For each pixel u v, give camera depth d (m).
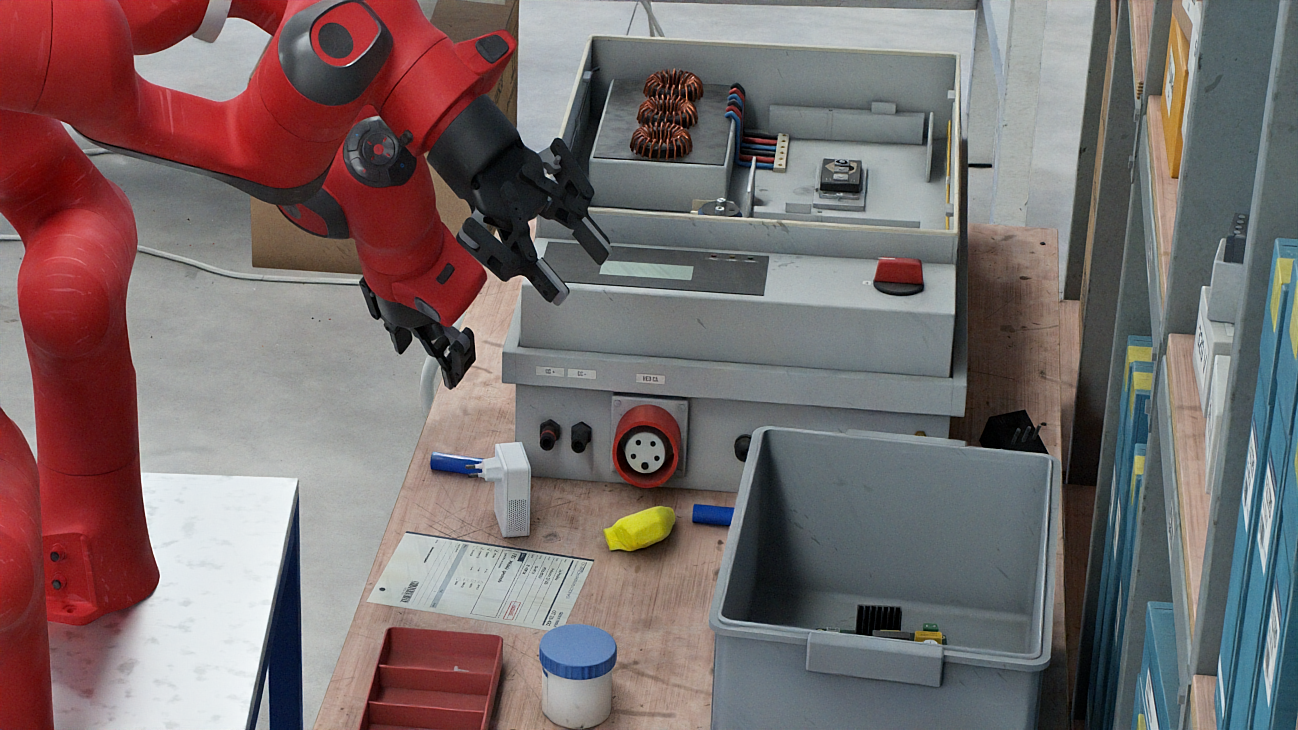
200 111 2.635
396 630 2.953
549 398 3.234
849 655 2.633
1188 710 2.062
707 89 3.699
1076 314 4.106
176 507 3.365
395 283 2.909
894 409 3.151
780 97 3.722
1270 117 1.877
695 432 3.219
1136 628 2.616
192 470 5.101
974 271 3.720
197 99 2.641
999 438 3.228
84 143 6.348
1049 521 2.819
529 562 3.117
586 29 6.906
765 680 2.681
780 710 2.690
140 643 3.116
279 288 5.724
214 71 6.701
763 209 3.447
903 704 2.658
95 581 3.147
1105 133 3.513
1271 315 1.849
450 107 2.611
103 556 3.145
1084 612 3.197
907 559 3.003
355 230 2.868
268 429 5.228
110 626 3.146
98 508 3.132
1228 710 1.937
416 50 2.611
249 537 3.305
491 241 2.601
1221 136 2.418
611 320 3.184
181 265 5.817
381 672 2.899
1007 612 3.002
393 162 2.802
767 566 3.043
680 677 2.925
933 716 2.657
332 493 5.028
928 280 3.181
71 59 2.463
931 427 3.168
